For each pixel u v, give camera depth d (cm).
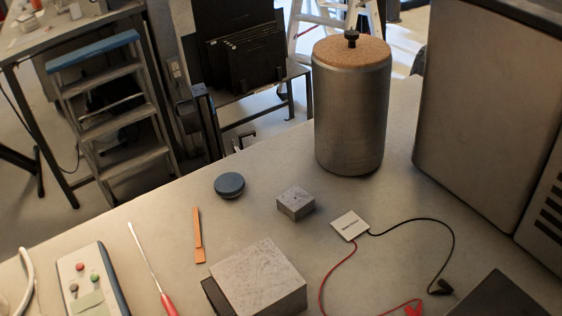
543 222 40.2
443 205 53.9
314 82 53.6
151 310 44.9
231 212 56.8
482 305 32.5
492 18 36.1
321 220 54.1
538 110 35.8
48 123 264.2
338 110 52.5
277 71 185.5
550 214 38.8
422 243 49.2
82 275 45.6
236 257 43.2
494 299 32.7
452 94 46.3
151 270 48.9
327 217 54.5
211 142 139.7
